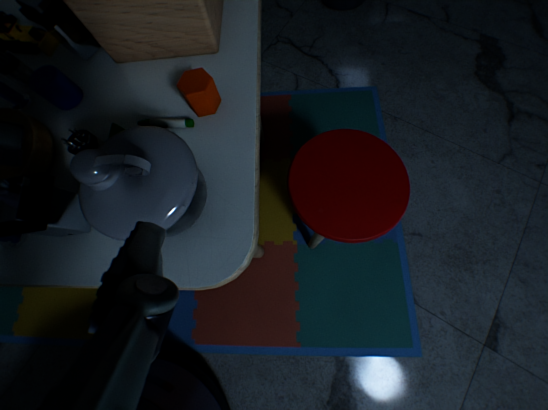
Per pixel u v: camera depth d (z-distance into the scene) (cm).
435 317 62.2
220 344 64.3
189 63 29.2
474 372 57.7
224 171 24.3
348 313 63.8
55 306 71.2
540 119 76.2
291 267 68.7
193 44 27.8
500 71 83.0
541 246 64.9
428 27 91.8
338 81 87.5
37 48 32.0
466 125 77.8
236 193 23.5
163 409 41.6
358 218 42.5
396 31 92.5
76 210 22.2
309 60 91.7
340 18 97.1
